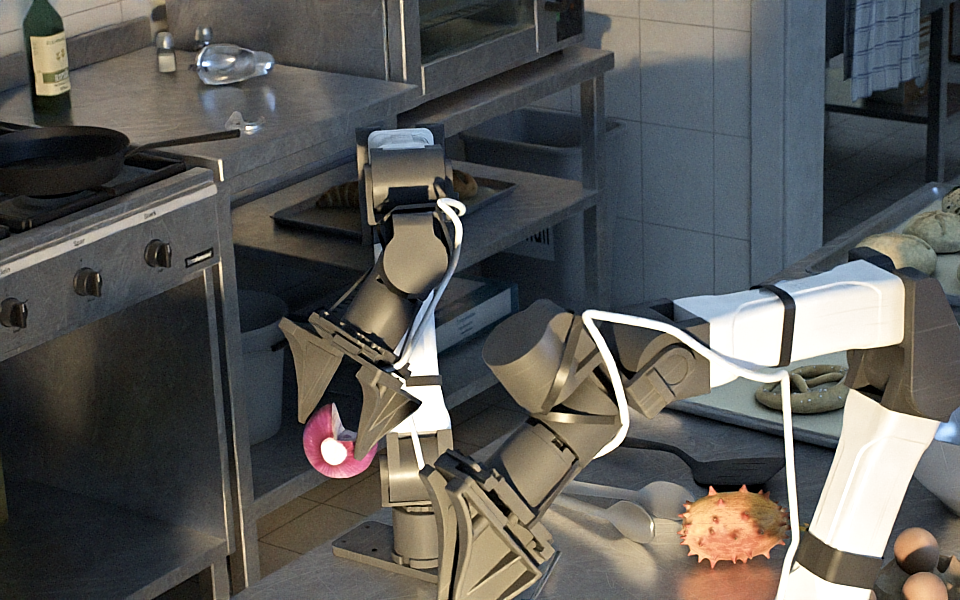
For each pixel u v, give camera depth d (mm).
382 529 2380
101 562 3936
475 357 4730
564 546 2348
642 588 2252
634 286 5519
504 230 4626
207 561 3965
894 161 6692
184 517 4052
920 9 5936
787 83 5082
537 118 5424
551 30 4601
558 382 1643
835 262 3129
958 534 2337
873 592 2121
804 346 1746
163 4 4604
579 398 1677
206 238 3776
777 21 5037
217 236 3798
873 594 2118
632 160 5407
